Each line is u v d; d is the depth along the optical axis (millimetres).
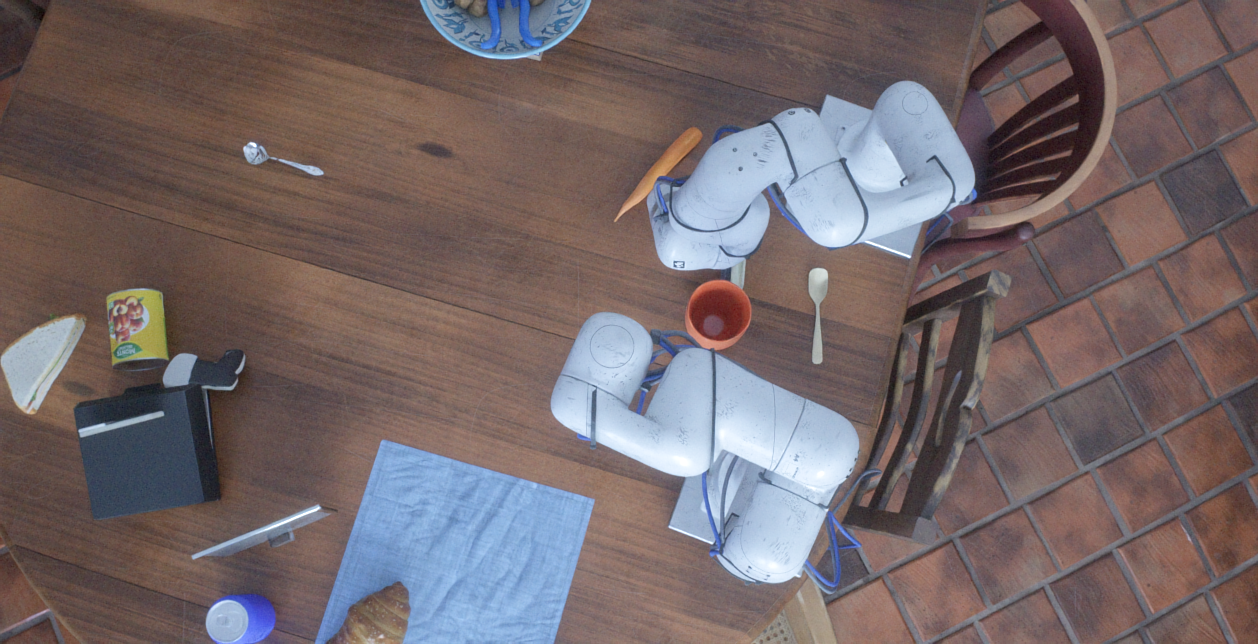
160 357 1719
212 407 1761
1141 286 2582
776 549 1235
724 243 1555
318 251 1805
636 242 1809
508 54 1739
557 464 1747
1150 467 2510
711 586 1715
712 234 1530
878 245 1793
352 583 1713
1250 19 2700
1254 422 2528
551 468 1745
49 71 1858
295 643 1699
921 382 1837
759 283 1798
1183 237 2602
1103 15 2699
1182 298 2577
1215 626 2448
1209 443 2518
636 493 1739
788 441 1169
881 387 1774
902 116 1538
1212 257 2595
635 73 1860
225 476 1742
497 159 1833
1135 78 2671
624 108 1849
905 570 2467
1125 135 2645
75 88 1852
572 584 1715
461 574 1716
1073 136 1913
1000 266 2589
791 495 1243
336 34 1870
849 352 1779
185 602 1709
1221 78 2672
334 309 1788
